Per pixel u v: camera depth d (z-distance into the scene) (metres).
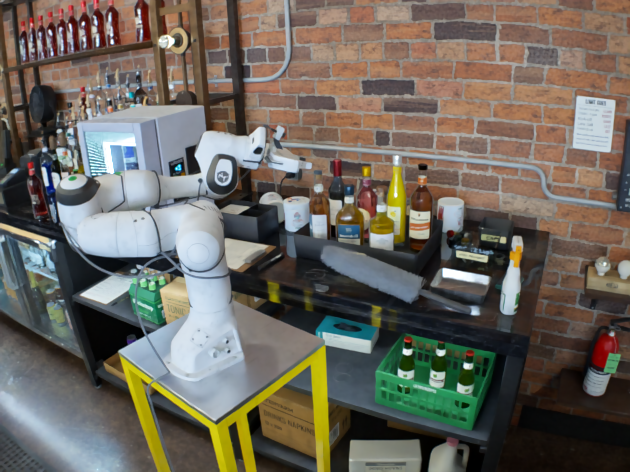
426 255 1.637
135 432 2.343
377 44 1.943
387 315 1.424
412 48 1.880
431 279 1.560
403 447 1.903
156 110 1.922
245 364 1.211
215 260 1.073
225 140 1.312
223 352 1.213
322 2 1.984
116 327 2.870
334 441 2.066
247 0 2.148
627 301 1.560
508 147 1.837
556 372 2.058
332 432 2.027
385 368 1.714
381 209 1.613
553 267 1.910
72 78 2.948
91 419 2.418
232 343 1.226
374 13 1.898
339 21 1.982
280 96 2.254
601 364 1.757
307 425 1.966
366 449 1.908
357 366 1.900
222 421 1.042
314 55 2.096
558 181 1.783
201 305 1.175
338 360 1.943
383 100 2.022
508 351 1.270
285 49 2.152
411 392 1.595
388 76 1.972
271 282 1.599
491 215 1.971
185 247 1.039
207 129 2.118
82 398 2.579
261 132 1.309
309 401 1.961
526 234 1.853
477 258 1.565
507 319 1.312
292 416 1.996
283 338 1.314
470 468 1.897
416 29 1.842
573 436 2.112
